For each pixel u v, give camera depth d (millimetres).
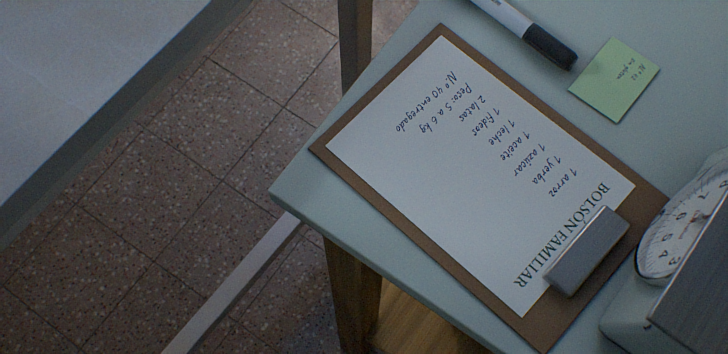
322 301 1357
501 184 598
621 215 590
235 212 1421
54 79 545
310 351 1324
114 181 1444
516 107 624
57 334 1334
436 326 1119
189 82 1526
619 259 576
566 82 638
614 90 632
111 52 553
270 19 1584
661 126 623
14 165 519
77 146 542
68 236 1402
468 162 605
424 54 643
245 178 1447
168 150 1469
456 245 579
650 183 600
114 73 547
